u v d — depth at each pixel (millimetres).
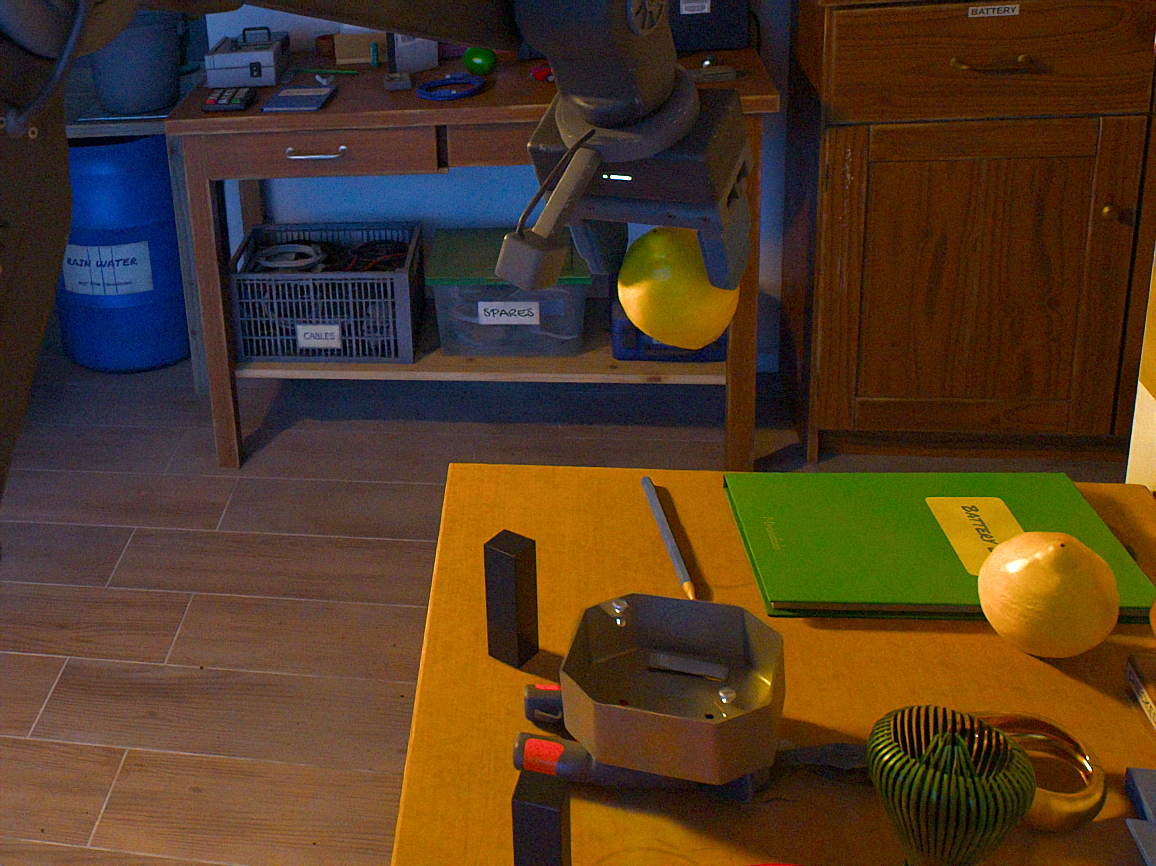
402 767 1974
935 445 2552
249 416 3030
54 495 2809
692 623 777
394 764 1982
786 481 957
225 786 1980
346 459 2806
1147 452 937
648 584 890
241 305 2825
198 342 3112
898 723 750
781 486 952
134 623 2371
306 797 1941
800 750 717
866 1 2264
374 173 2518
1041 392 2419
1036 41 2229
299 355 2786
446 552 950
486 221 2987
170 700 2171
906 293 2423
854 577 849
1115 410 2397
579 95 714
